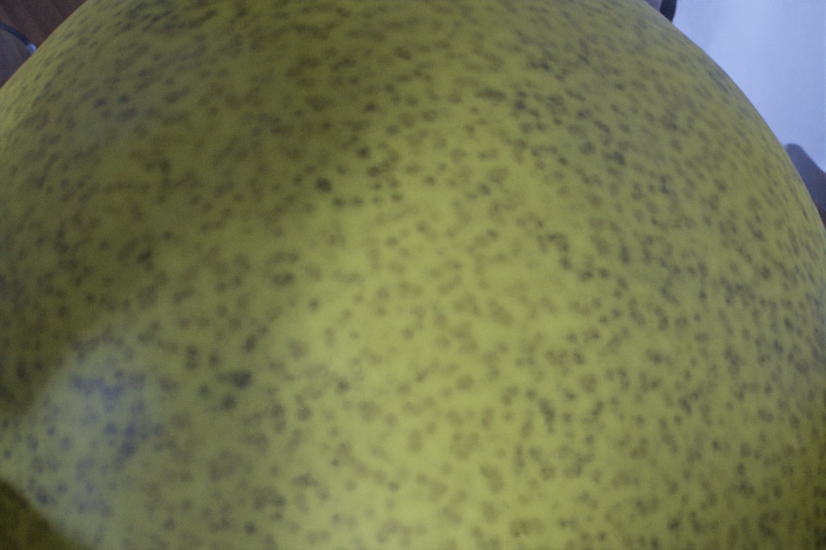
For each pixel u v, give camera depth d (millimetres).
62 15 618
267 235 104
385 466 102
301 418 102
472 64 111
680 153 117
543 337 106
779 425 117
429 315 104
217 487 102
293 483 102
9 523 106
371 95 108
